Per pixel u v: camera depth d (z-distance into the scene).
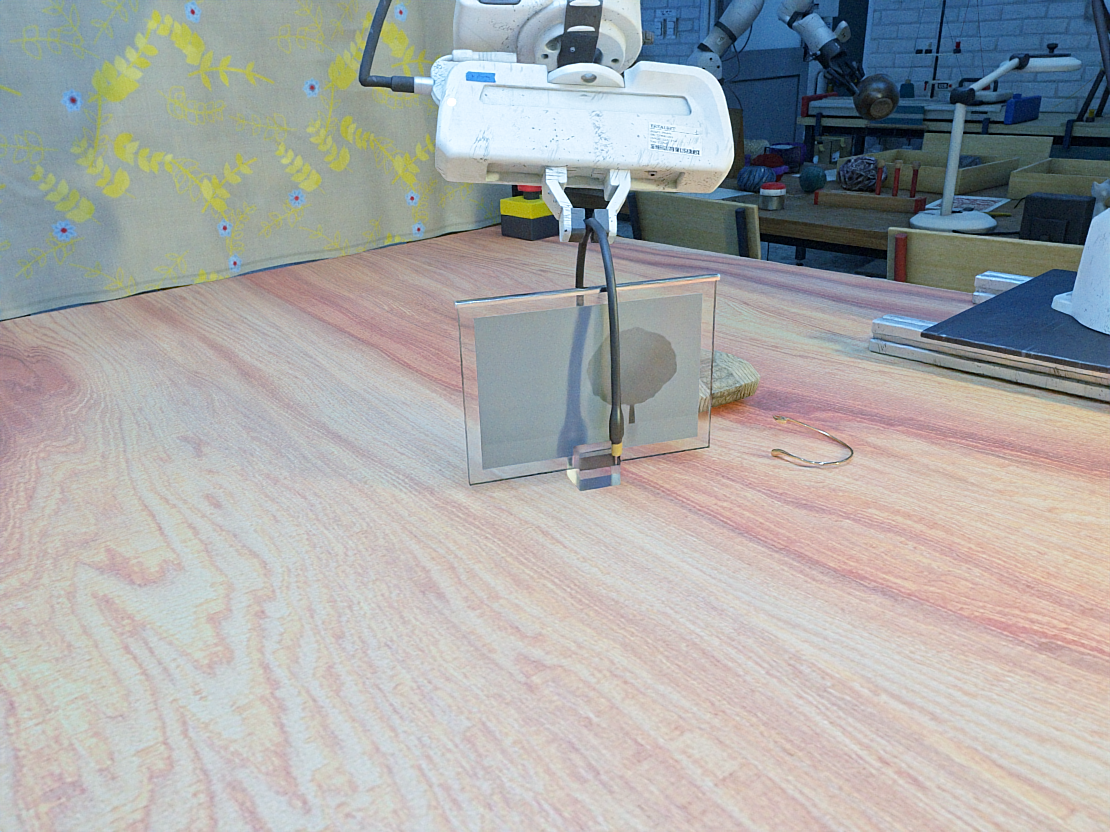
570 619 0.490
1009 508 0.591
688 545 0.557
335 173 1.288
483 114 0.623
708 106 0.647
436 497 0.624
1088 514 0.582
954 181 2.027
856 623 0.481
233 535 0.583
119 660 0.468
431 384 0.827
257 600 0.514
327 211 1.295
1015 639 0.466
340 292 1.136
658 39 5.903
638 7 0.660
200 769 0.397
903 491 0.615
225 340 0.964
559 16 0.638
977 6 4.558
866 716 0.417
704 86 0.647
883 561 0.536
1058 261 1.542
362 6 1.270
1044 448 0.672
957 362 0.823
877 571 0.526
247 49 1.177
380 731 0.415
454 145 0.613
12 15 0.996
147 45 1.086
